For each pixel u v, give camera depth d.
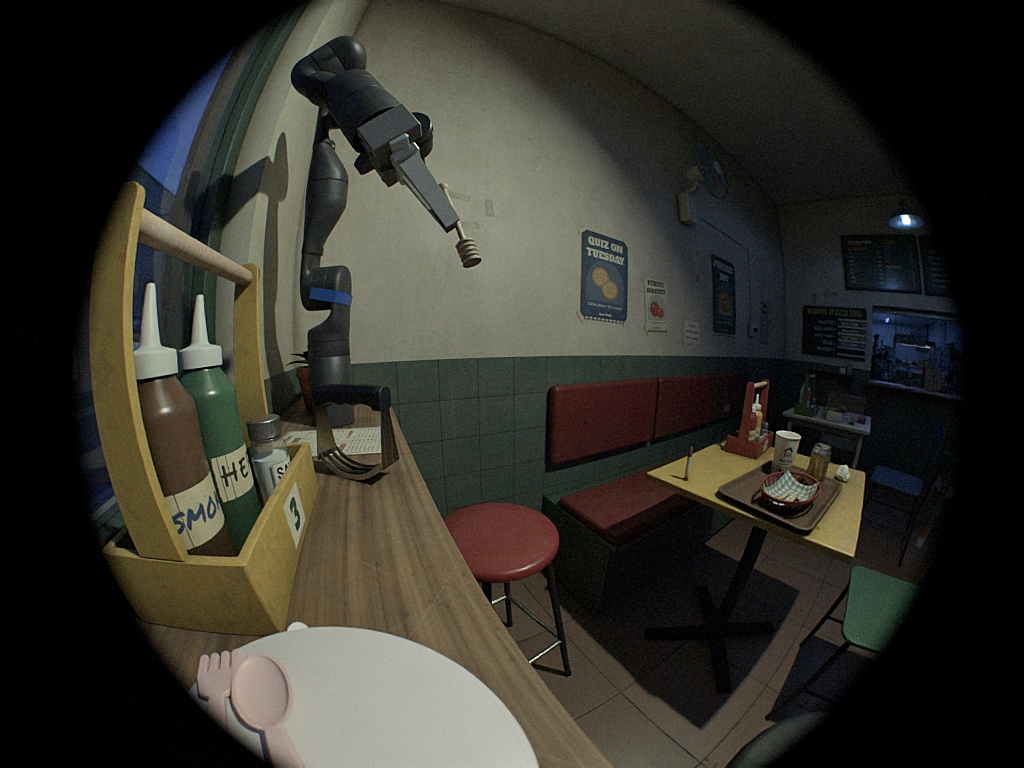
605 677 0.761
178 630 0.073
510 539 0.657
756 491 0.646
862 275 1.742
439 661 0.088
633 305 1.472
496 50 0.893
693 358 1.795
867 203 1.433
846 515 0.436
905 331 5.627
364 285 0.913
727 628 0.818
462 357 1.114
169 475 0.091
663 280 1.558
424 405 1.075
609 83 1.206
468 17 0.771
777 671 0.553
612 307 1.404
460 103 0.907
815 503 0.522
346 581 0.176
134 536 0.065
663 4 0.595
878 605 0.324
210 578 0.091
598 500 1.226
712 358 1.919
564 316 1.289
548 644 0.941
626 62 1.135
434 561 0.213
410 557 0.215
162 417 0.090
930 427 1.157
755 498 0.613
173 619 0.073
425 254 0.989
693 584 1.173
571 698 0.687
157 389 0.090
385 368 0.992
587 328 1.355
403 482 0.347
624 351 1.484
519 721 0.089
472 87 0.907
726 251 1.895
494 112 0.979
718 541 1.468
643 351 1.552
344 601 0.156
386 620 0.148
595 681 0.749
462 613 0.163
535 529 0.699
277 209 0.524
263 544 0.131
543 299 1.231
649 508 1.132
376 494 0.313
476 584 0.191
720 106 1.309
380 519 0.265
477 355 1.140
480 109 0.950
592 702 0.661
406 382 1.033
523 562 0.586
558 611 0.722
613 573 1.029
